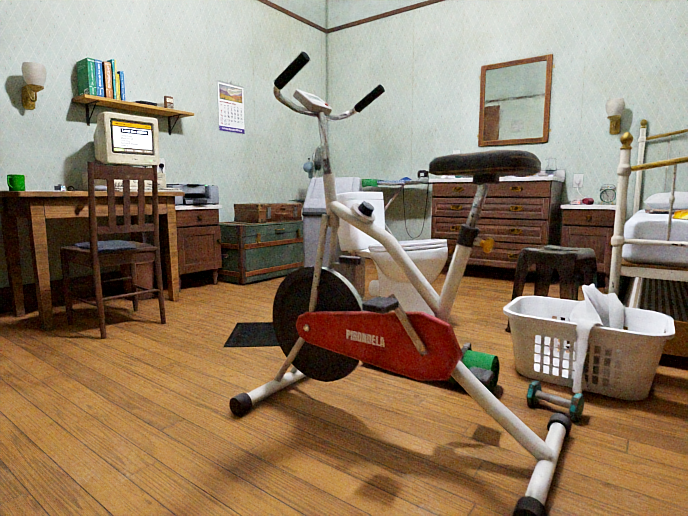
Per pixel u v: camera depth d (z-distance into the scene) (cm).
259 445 126.0
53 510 98.8
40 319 235.8
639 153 330.5
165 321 246.0
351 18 477.2
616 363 151.8
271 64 434.4
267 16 424.6
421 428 135.2
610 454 120.6
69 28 285.1
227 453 122.0
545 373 167.6
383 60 459.6
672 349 179.7
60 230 291.7
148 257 238.0
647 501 101.5
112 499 102.8
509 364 186.4
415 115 445.2
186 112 338.9
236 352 201.2
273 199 452.8
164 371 179.1
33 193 220.7
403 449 124.0
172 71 348.2
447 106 423.9
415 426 136.4
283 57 447.0
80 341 215.6
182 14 350.8
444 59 420.1
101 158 275.7
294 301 154.8
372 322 130.7
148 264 302.0
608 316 177.4
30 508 99.3
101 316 218.8
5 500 101.8
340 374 145.6
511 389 162.2
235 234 347.7
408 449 124.0
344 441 128.1
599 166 353.0
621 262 187.8
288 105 128.6
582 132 357.5
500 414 115.2
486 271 415.1
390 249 128.5
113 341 215.8
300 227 400.9
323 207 270.8
